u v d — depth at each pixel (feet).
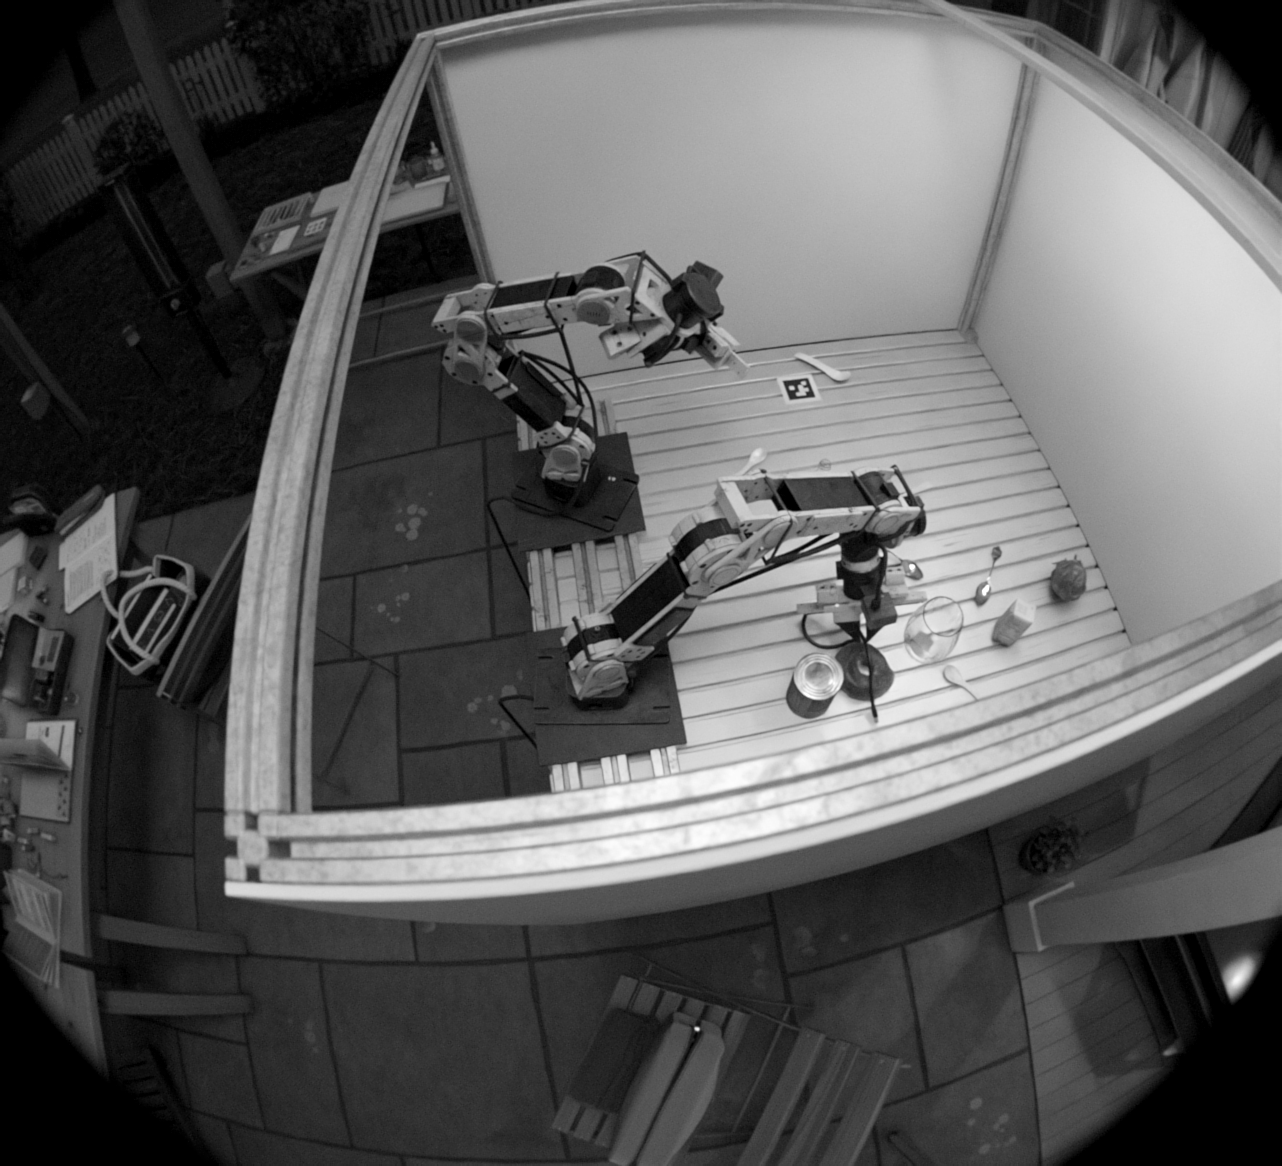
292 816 0.745
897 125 3.364
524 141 3.256
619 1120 2.654
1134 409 3.100
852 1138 2.001
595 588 3.820
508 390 3.337
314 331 1.279
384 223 6.592
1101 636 3.477
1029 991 4.154
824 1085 2.389
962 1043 4.021
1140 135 1.588
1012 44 2.072
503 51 2.765
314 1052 4.304
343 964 4.820
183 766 5.872
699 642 3.742
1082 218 3.079
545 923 2.227
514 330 2.954
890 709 3.430
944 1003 4.266
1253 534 2.250
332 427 1.194
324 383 1.174
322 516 1.098
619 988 3.506
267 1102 3.932
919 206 3.901
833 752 0.749
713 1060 2.754
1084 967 4.144
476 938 4.968
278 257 6.603
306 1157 3.620
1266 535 2.152
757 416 4.574
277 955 4.831
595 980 4.733
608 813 0.738
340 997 4.637
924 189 3.782
